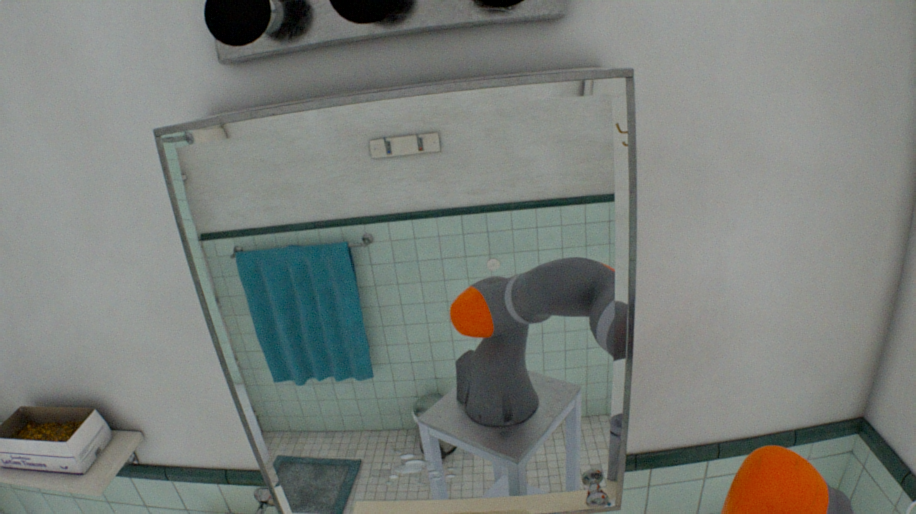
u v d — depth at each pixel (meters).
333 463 0.760
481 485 0.760
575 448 0.725
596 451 0.726
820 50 0.635
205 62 0.690
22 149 0.749
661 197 0.728
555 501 0.767
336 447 0.747
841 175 0.696
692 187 0.720
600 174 0.583
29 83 0.708
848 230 0.726
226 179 0.607
